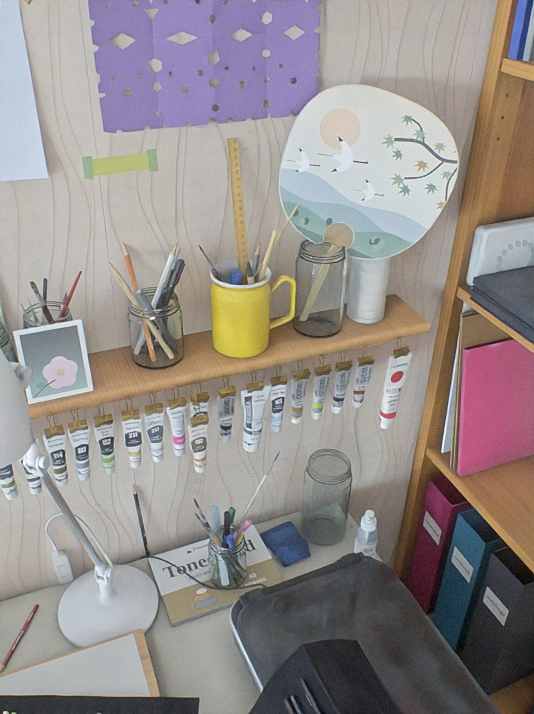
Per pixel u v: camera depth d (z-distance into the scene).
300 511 1.373
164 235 0.969
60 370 0.915
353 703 0.882
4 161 0.829
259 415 1.043
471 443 1.290
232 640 1.128
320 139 0.952
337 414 1.300
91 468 1.135
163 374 0.978
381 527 1.551
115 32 0.805
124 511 1.215
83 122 0.847
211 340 1.057
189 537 1.317
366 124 0.945
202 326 1.075
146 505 1.228
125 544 1.258
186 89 0.875
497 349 1.238
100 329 1.006
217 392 1.156
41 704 0.985
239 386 1.168
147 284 0.998
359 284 1.076
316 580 1.099
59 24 0.782
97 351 1.024
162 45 0.835
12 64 0.781
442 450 1.367
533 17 0.931
